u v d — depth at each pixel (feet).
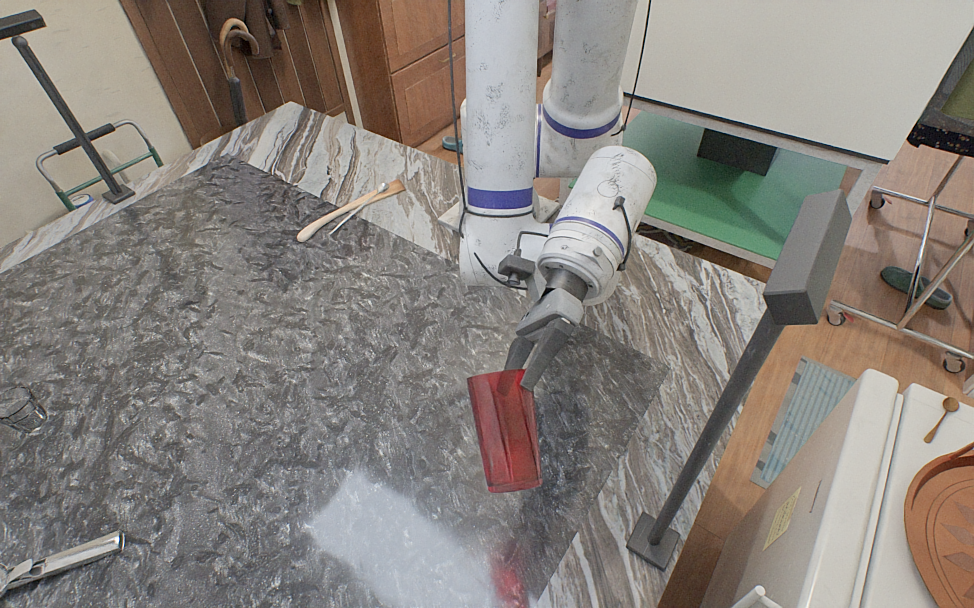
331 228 4.279
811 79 5.090
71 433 3.039
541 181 9.103
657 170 7.915
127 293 3.819
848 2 4.578
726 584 3.821
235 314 3.651
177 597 2.436
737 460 5.523
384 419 3.054
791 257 1.147
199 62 6.934
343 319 3.595
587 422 3.009
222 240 4.207
